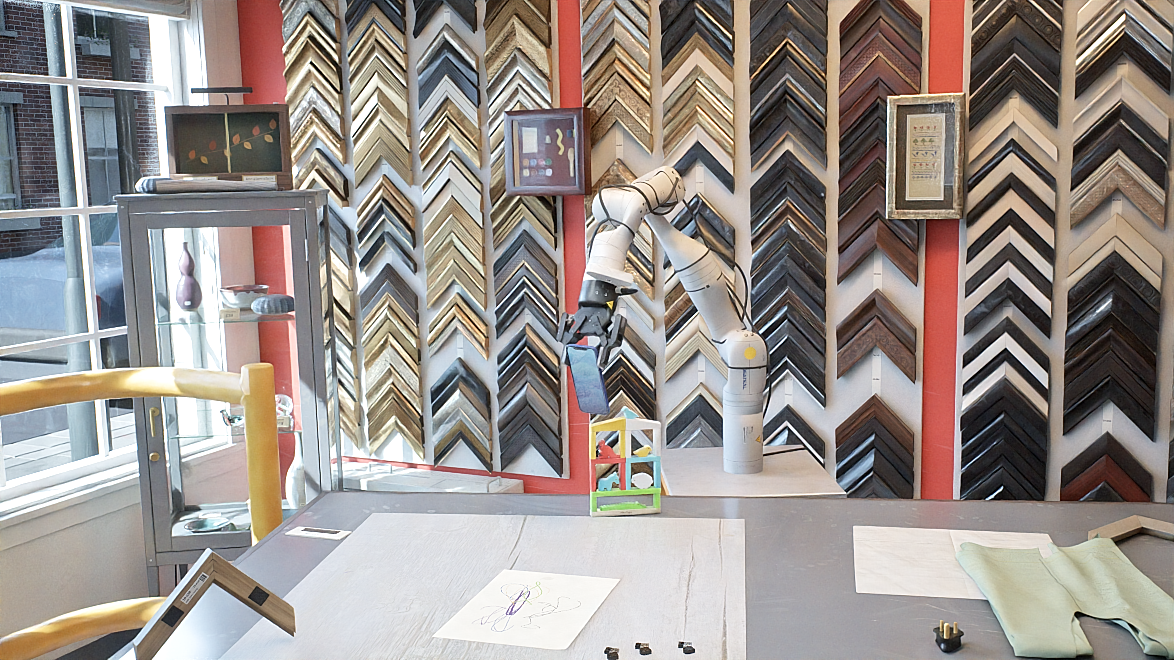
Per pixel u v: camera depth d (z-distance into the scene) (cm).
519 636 169.9
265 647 168.2
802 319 333.2
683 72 337.9
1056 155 298.7
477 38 367.4
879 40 313.0
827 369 334.2
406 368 394.2
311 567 202.6
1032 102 299.0
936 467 326.0
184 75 396.3
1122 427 302.8
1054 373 308.0
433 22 373.4
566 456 375.0
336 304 402.0
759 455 266.9
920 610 176.8
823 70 320.4
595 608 179.6
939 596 181.9
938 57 310.4
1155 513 222.0
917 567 195.2
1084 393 303.4
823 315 330.0
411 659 162.9
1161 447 299.5
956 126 303.6
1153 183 290.0
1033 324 308.6
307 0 389.6
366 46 383.3
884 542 208.3
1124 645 162.4
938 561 197.7
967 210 310.0
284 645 168.8
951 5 307.2
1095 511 224.1
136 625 312.6
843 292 329.1
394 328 394.2
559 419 372.5
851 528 217.2
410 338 390.7
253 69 408.3
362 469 402.4
